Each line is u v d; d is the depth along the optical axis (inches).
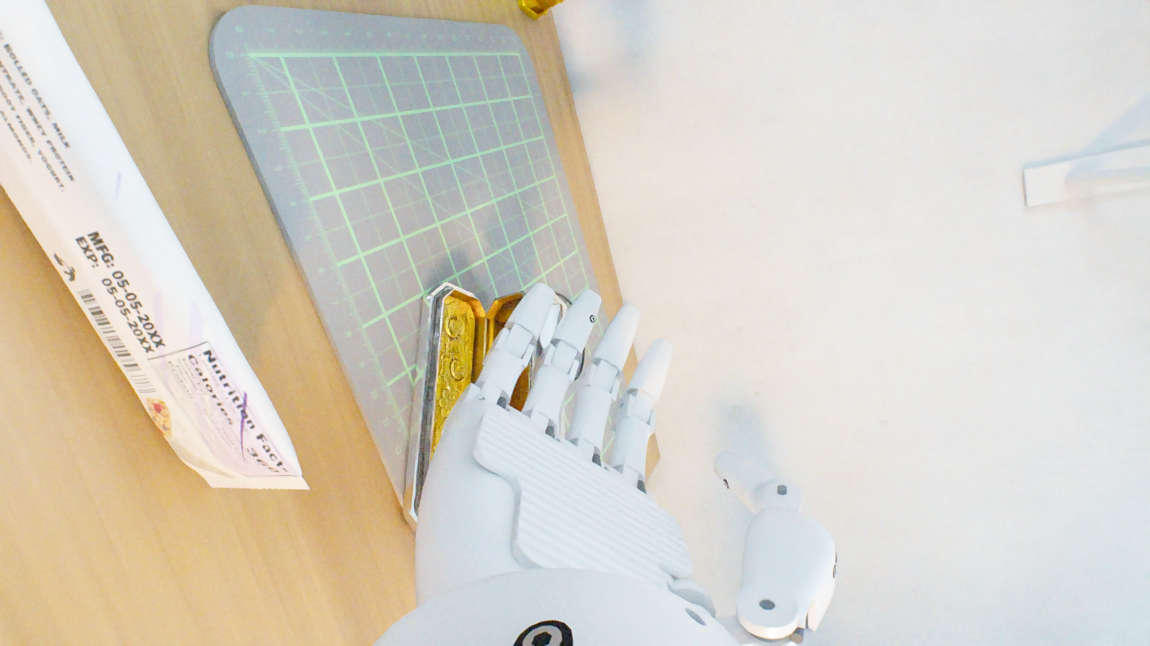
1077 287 13.88
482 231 12.11
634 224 17.99
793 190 15.85
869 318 15.98
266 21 8.32
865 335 16.14
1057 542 15.62
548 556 5.06
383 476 9.19
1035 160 13.54
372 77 9.97
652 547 6.29
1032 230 13.93
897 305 15.60
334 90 9.22
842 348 16.49
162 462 6.54
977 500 16.15
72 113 4.82
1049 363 14.55
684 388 18.86
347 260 9.00
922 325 15.48
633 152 17.37
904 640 18.19
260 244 7.90
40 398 5.70
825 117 15.05
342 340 8.72
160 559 6.40
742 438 18.52
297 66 8.67
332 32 9.34
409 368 9.82
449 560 4.96
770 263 16.65
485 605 3.62
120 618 6.02
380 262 9.57
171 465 6.61
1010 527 15.99
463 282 11.36
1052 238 13.82
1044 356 14.55
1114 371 14.05
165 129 7.04
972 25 13.32
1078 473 14.96
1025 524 15.82
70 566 5.73
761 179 16.11
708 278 17.51
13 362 5.56
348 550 8.47
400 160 10.29
